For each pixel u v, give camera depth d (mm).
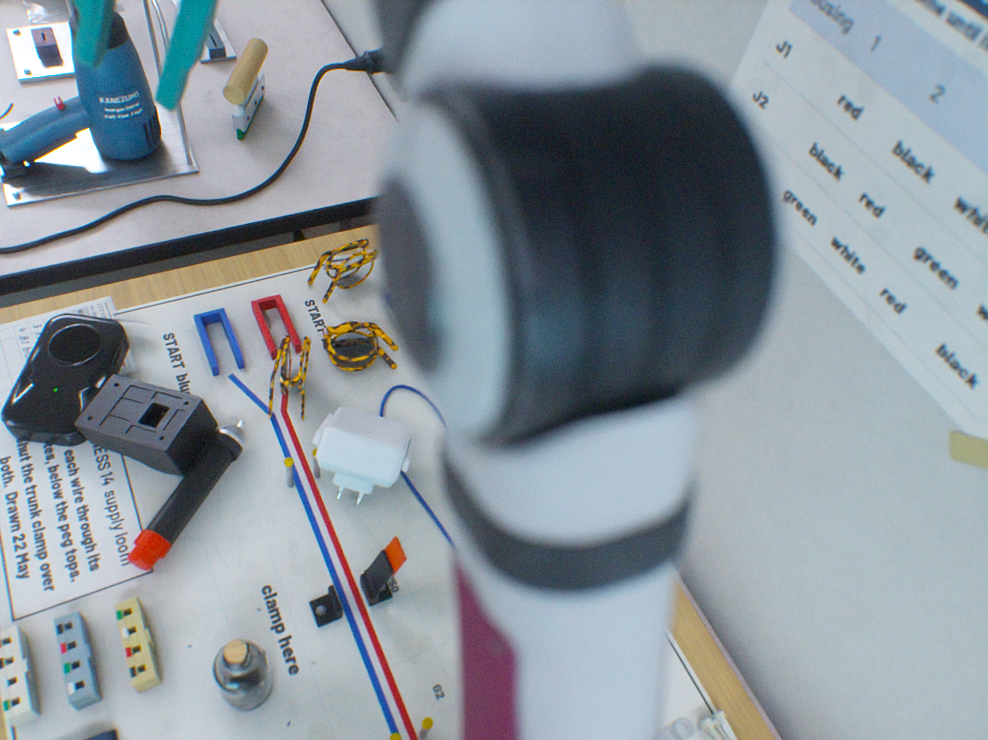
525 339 128
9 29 1101
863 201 471
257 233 975
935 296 446
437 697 644
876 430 511
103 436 702
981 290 420
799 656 648
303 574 688
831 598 594
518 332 128
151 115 963
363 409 796
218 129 1052
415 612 683
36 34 1073
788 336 558
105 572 665
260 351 820
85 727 596
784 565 633
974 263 420
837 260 500
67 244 900
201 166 1006
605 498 158
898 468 504
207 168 1005
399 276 153
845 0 444
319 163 1040
